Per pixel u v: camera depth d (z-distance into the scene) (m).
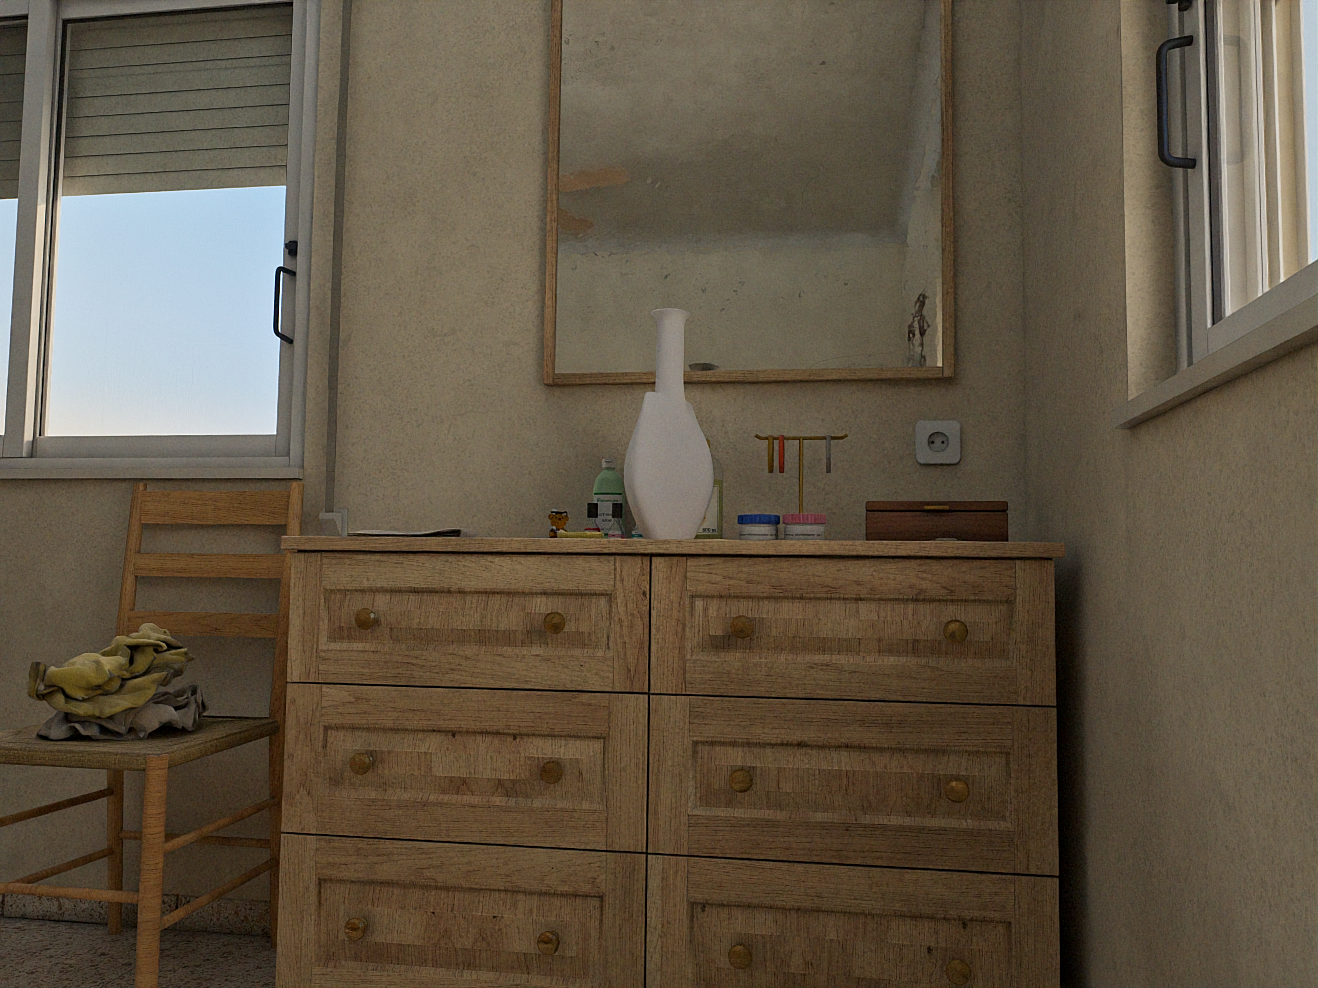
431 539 1.648
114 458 2.293
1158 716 1.167
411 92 2.232
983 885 1.493
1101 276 1.416
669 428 1.780
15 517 2.307
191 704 1.928
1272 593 0.864
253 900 2.153
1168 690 1.132
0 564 2.304
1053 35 1.725
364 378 2.201
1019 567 1.517
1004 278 2.008
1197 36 1.223
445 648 1.647
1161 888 1.156
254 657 2.194
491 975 1.599
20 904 2.230
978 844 1.498
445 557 1.655
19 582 2.294
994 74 2.040
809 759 1.548
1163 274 1.293
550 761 1.578
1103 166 1.405
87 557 2.272
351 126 2.248
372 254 2.219
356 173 2.238
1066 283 1.628
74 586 2.272
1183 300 1.254
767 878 1.541
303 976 1.641
